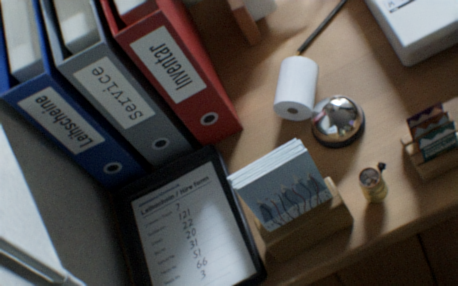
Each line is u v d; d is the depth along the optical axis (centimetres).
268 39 129.8
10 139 100.3
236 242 112.9
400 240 108.6
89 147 113.9
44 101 103.0
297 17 129.9
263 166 94.4
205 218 116.7
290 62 118.1
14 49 105.1
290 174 96.0
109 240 118.2
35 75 104.6
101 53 99.3
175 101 111.6
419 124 105.3
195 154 120.3
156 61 103.8
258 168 94.5
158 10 97.0
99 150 115.2
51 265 89.6
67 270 98.0
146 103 110.1
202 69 108.3
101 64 100.9
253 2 125.9
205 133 120.2
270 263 110.2
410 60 114.8
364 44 122.4
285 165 94.1
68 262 99.5
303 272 107.8
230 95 127.0
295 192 99.5
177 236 117.0
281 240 104.0
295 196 100.3
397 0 117.5
